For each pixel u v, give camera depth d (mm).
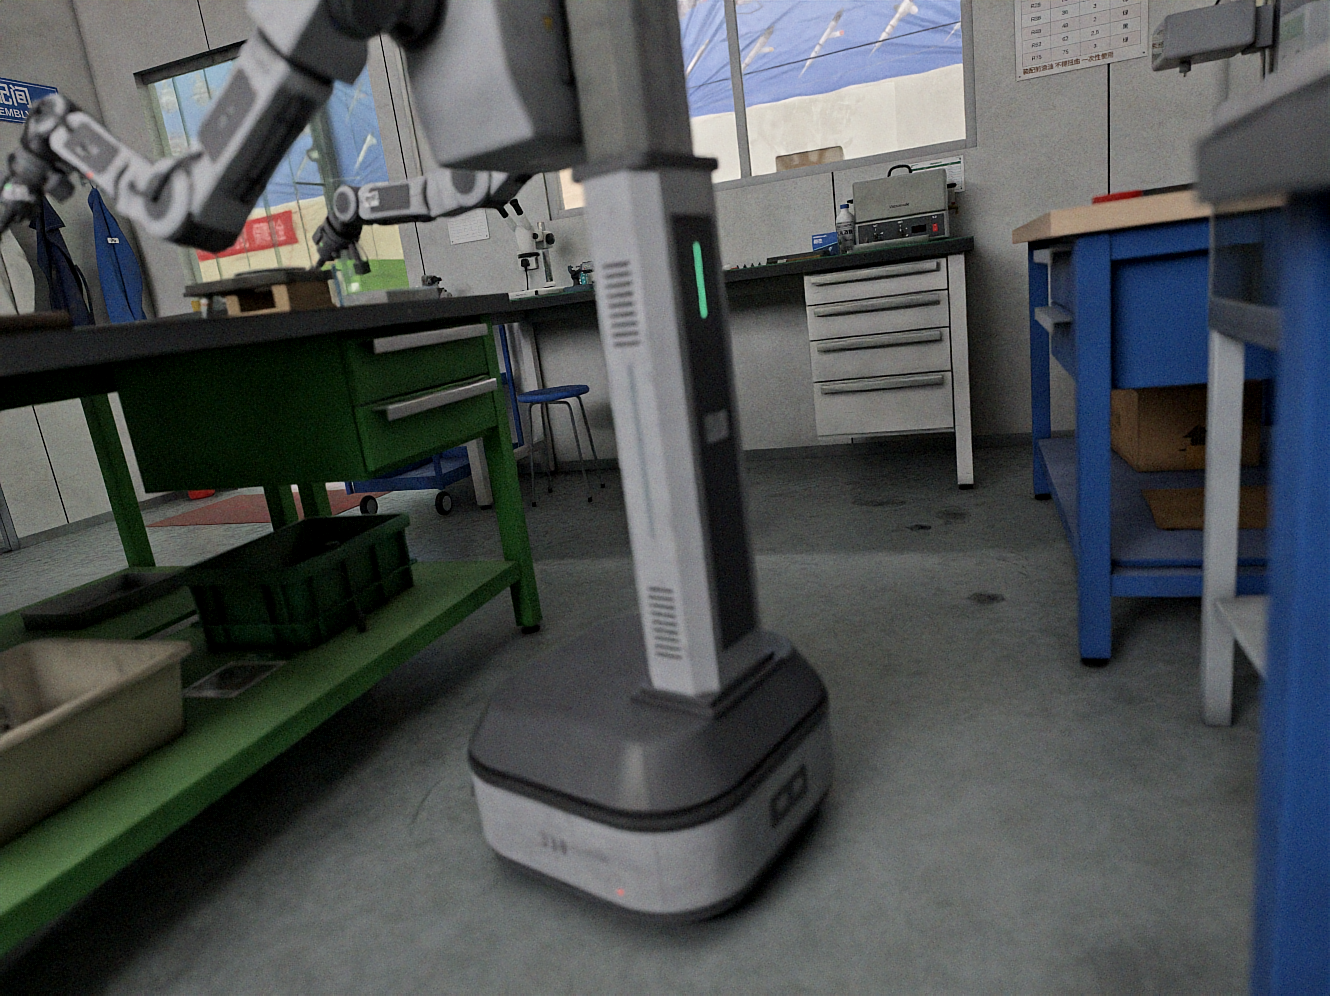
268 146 946
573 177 963
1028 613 1855
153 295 4701
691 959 1021
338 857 1313
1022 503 2652
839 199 3410
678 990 978
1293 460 490
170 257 4591
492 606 2354
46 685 1462
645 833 997
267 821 1438
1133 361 1471
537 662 1282
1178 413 2046
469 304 1816
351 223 1576
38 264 4067
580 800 1049
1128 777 1253
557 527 3107
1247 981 893
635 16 908
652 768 1004
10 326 1020
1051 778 1274
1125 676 1538
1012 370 3370
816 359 2935
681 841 995
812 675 1221
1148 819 1158
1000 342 3357
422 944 1104
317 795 1499
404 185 1481
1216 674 1328
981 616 1871
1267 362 1407
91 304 4275
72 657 1433
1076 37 3007
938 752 1379
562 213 3825
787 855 1182
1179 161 3009
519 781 1109
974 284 3332
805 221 3475
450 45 934
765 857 1081
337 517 1997
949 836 1177
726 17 3404
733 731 1062
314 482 1619
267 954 1124
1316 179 340
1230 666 1319
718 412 1038
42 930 1233
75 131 1093
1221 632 1310
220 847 1381
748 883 1066
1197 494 1866
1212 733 1333
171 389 1675
